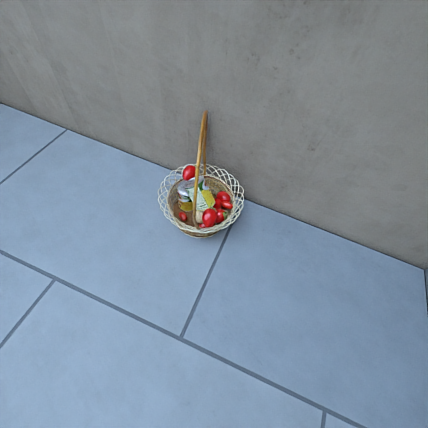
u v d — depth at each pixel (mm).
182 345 741
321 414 685
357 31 504
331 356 767
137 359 710
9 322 726
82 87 929
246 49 611
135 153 1119
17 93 1115
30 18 784
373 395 723
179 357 723
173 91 787
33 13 766
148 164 1116
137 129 990
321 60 567
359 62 543
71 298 779
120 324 754
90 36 751
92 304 776
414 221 811
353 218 906
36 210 933
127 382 679
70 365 686
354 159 725
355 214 887
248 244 949
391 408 710
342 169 766
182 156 1010
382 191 771
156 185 1056
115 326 750
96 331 737
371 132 647
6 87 1112
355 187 798
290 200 962
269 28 559
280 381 717
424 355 798
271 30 560
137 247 895
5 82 1087
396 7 457
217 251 919
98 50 778
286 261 927
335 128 676
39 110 1150
